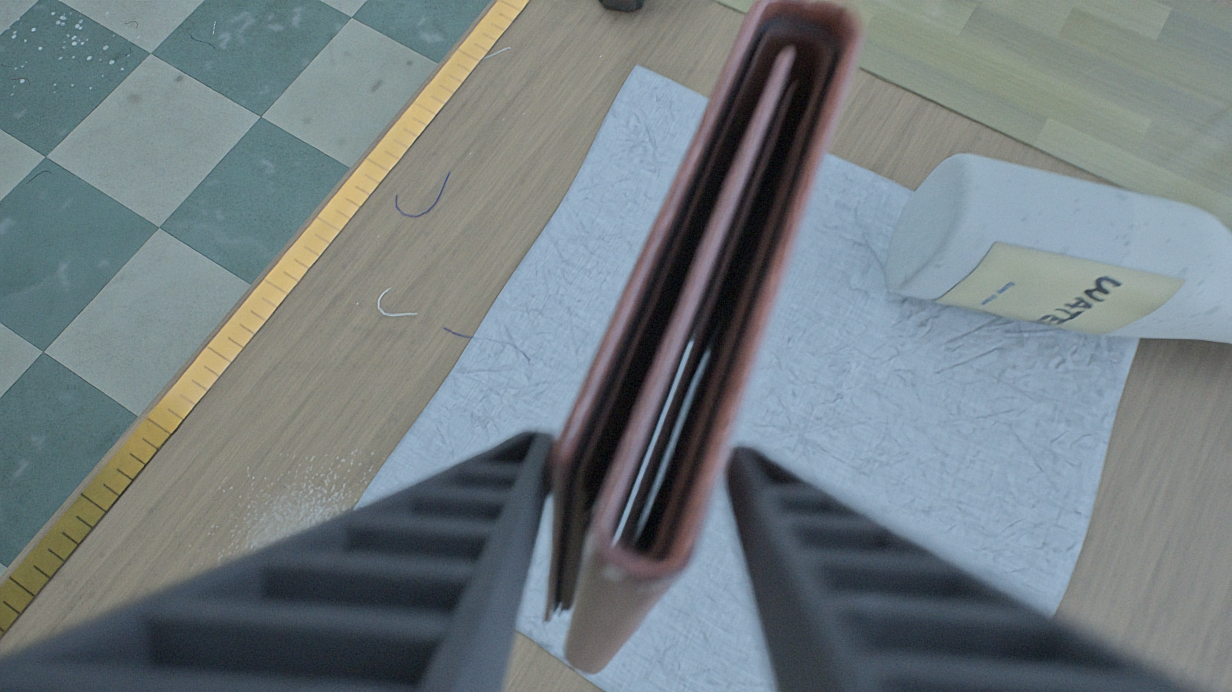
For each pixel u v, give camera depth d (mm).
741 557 82
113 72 1613
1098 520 400
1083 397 422
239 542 402
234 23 1654
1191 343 433
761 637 69
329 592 56
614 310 82
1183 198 462
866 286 447
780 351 434
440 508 72
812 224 461
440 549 64
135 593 394
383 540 64
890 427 418
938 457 412
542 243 458
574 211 466
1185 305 368
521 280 450
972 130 482
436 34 1638
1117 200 359
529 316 443
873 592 63
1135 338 433
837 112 99
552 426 421
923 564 63
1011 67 496
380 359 436
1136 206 359
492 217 466
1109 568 392
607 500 72
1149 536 398
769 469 91
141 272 1455
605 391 84
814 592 56
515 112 492
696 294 84
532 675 378
